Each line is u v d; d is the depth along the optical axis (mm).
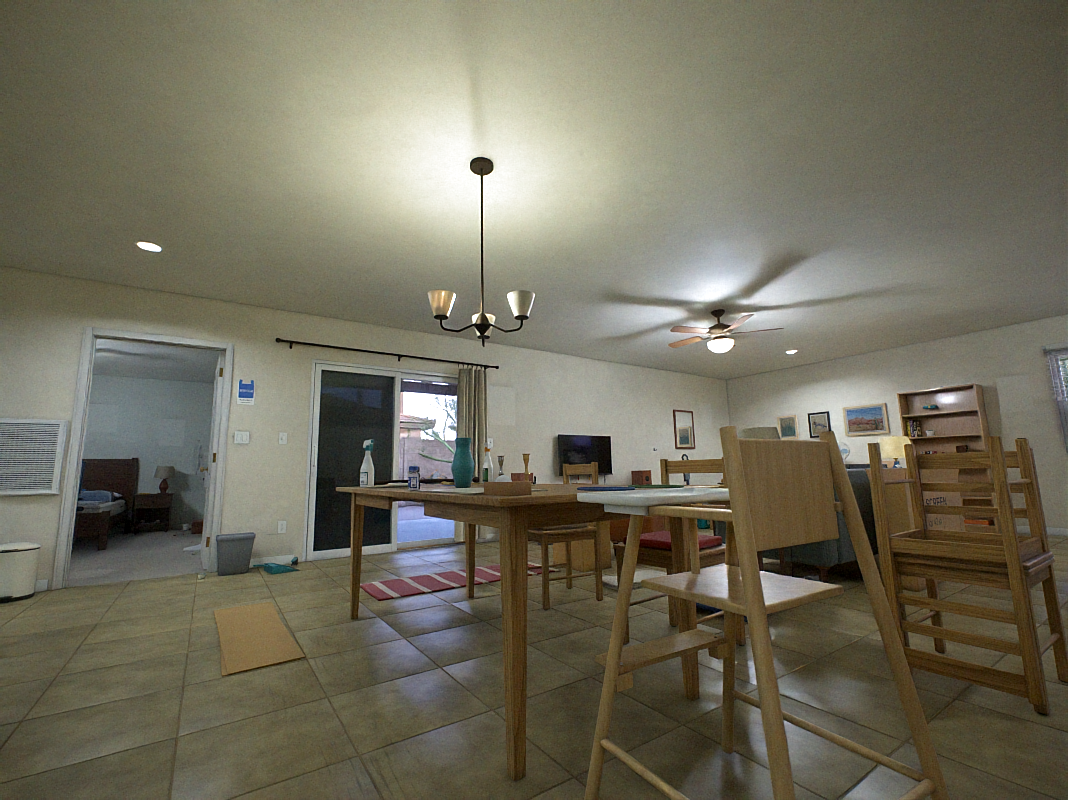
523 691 1308
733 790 1213
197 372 7496
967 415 6023
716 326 4943
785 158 2585
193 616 2842
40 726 1597
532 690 1791
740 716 1574
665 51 1909
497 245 3509
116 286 4064
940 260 3915
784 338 6187
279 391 4664
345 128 2298
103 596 3377
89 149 2409
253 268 3814
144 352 6261
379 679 1913
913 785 1218
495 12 1734
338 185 2747
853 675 1865
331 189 2784
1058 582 3247
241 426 4445
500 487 1379
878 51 1929
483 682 1867
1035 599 2854
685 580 1117
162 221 3094
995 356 5872
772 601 927
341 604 3044
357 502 2766
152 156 2470
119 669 2066
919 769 1282
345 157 2507
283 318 4772
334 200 2896
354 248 3512
